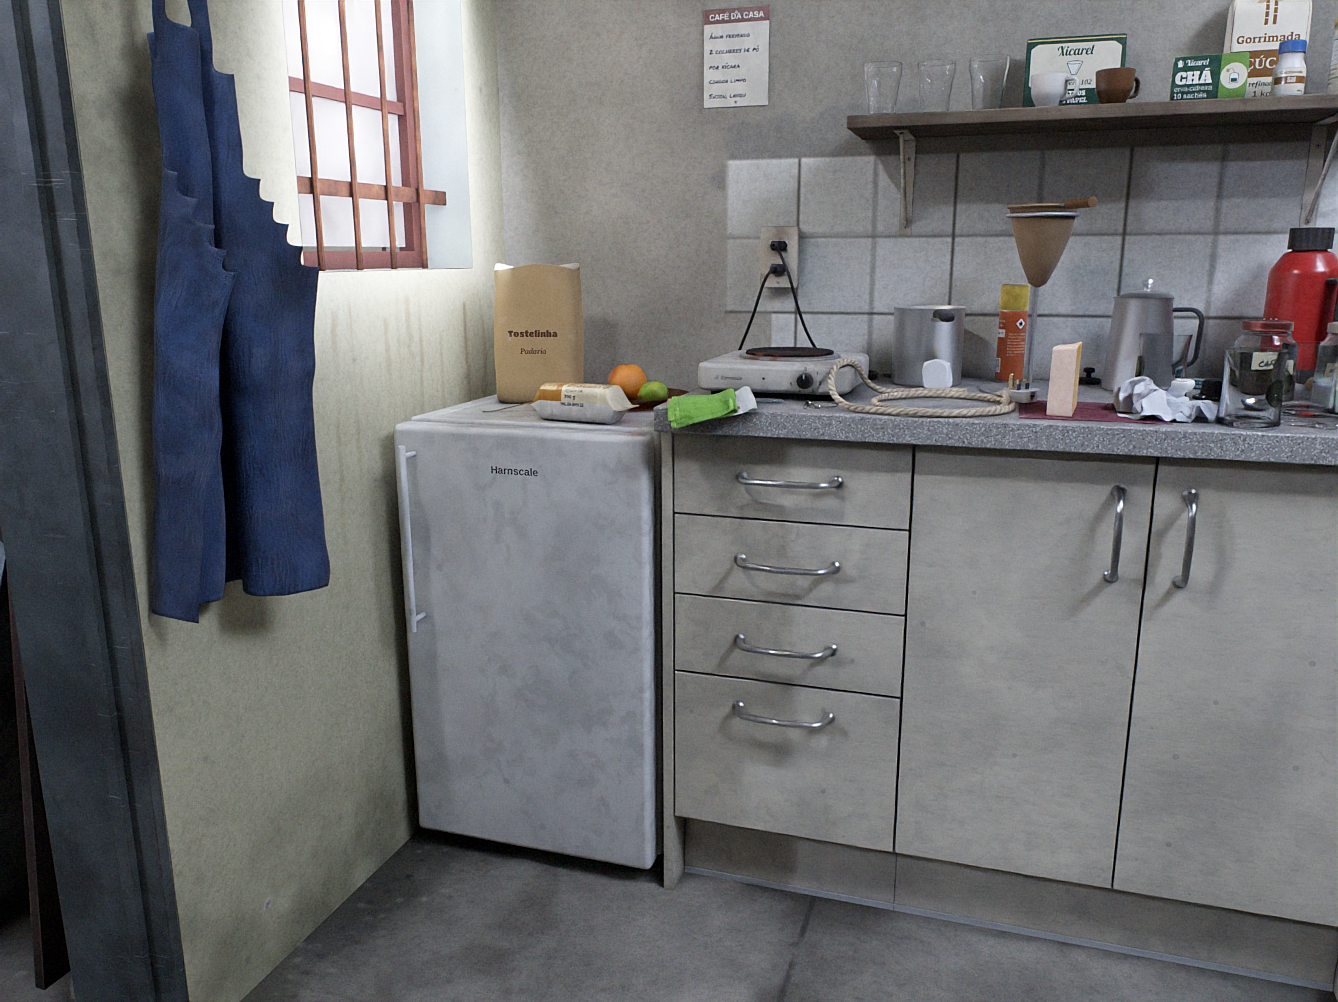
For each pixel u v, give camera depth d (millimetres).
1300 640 1470
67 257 1258
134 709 1391
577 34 2124
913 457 1603
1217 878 1580
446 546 1861
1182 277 1877
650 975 1669
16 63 1205
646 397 1966
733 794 1810
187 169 1321
